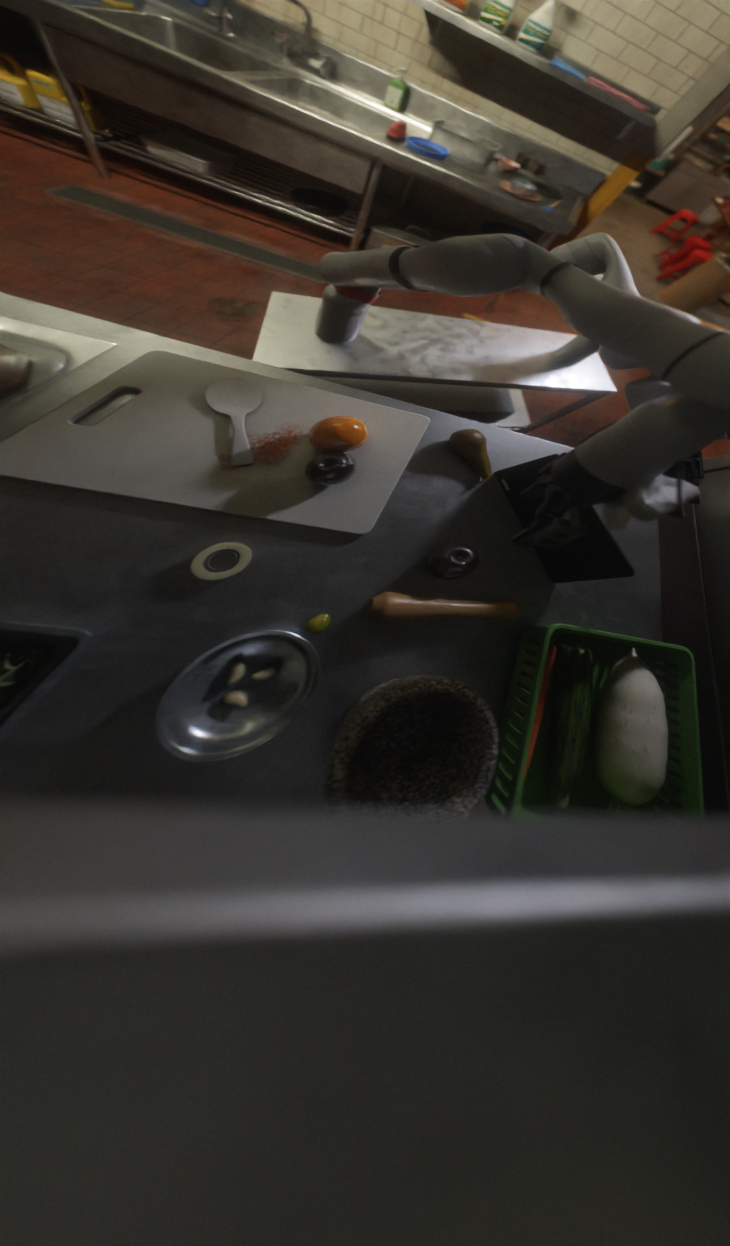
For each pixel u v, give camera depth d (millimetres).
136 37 1353
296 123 1559
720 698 562
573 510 368
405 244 2100
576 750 444
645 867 68
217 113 1558
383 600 477
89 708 360
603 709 484
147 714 370
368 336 1003
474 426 757
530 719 418
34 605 390
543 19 1474
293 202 1949
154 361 590
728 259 3242
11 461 447
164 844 55
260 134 1610
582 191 2155
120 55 1469
